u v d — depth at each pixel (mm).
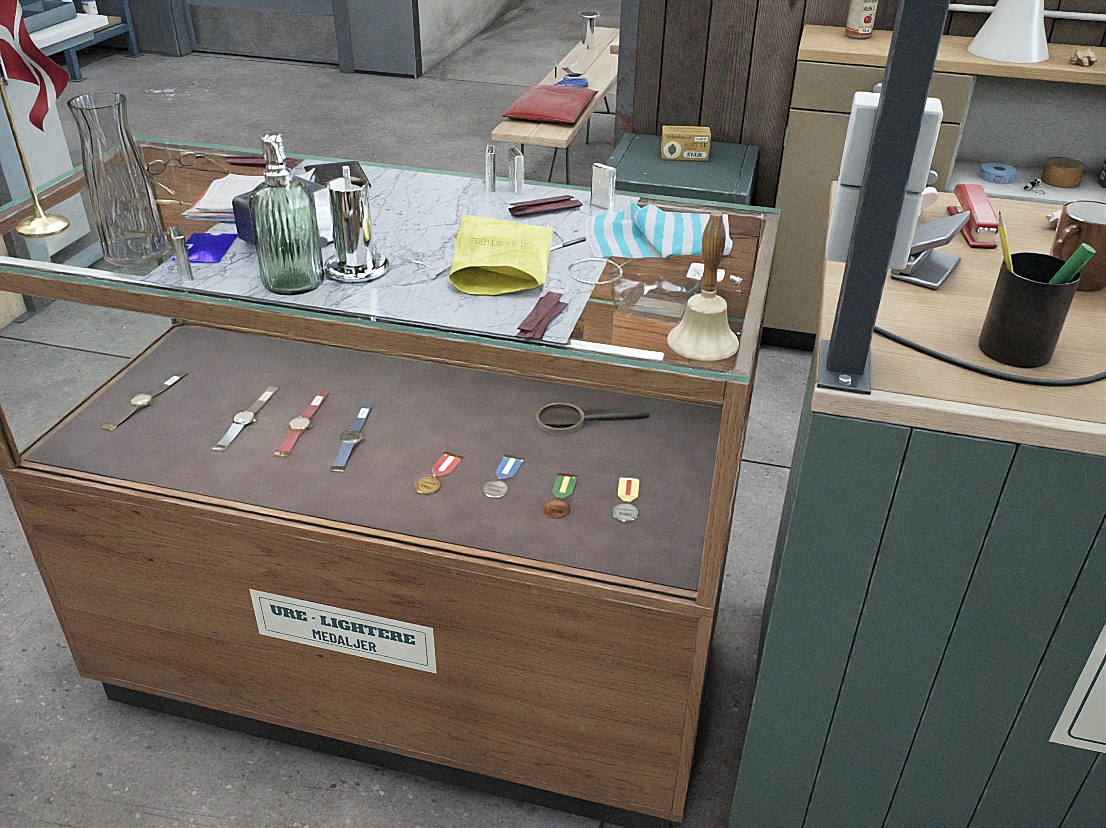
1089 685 1175
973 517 1088
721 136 2833
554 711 1470
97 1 5411
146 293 1222
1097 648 1142
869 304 1016
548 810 1646
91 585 1597
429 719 1562
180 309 1221
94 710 1799
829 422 1068
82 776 1684
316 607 1478
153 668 1685
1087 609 1117
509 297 1207
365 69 5229
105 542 1524
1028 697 1212
